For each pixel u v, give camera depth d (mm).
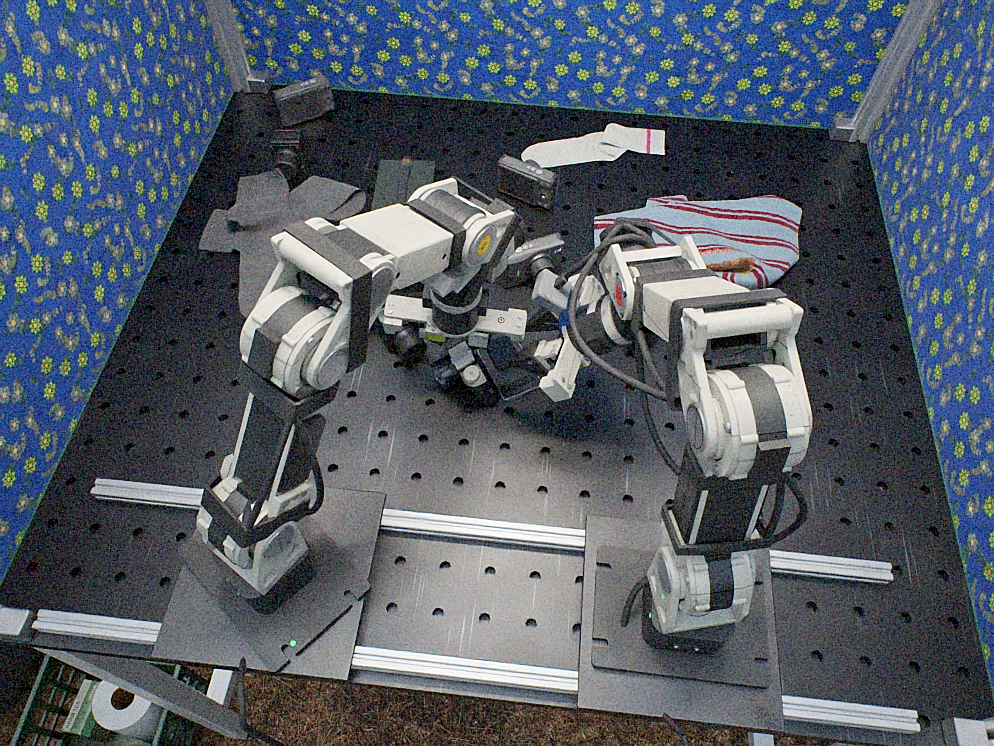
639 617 790
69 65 864
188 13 1119
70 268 901
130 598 828
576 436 945
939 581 851
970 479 863
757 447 522
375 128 1253
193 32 1140
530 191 1136
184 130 1141
